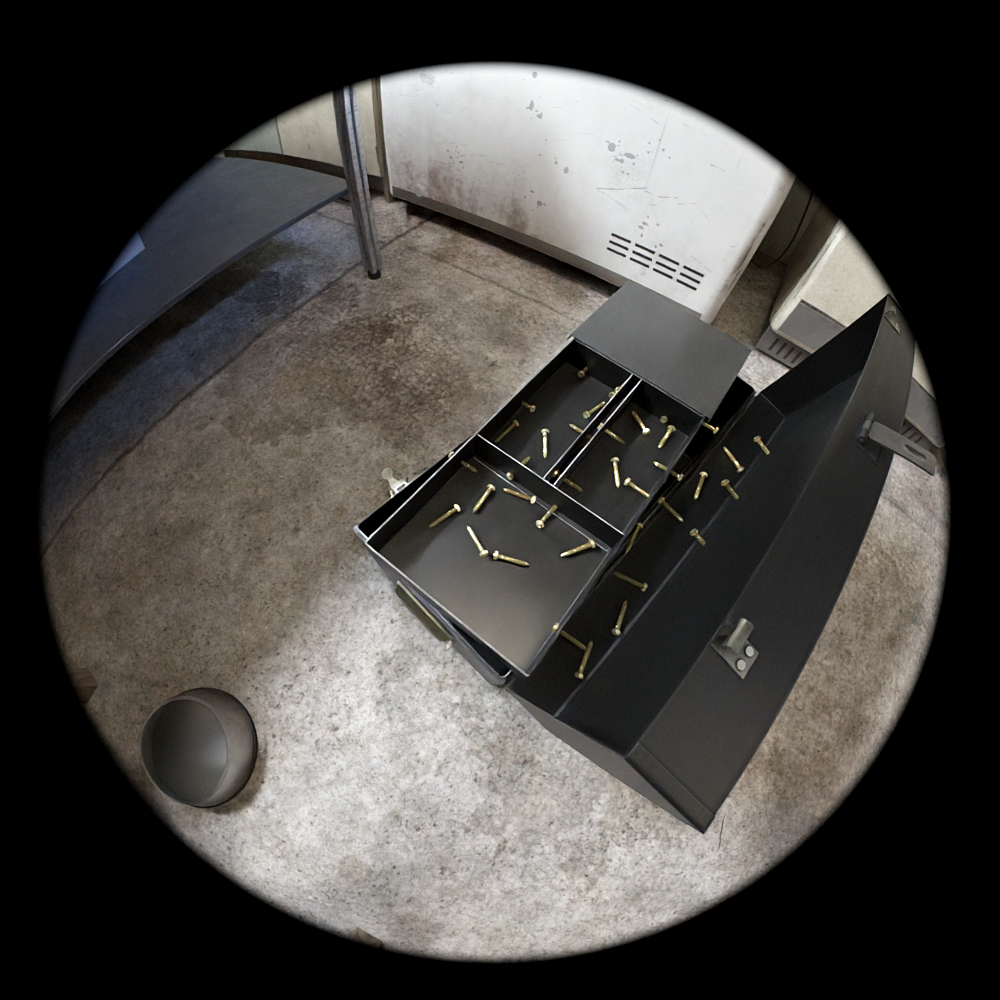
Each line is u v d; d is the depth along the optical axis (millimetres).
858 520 237
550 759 560
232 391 800
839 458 250
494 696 593
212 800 469
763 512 402
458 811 524
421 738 562
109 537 649
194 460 726
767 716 185
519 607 432
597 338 548
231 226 697
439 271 999
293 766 531
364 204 804
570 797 539
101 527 655
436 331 903
